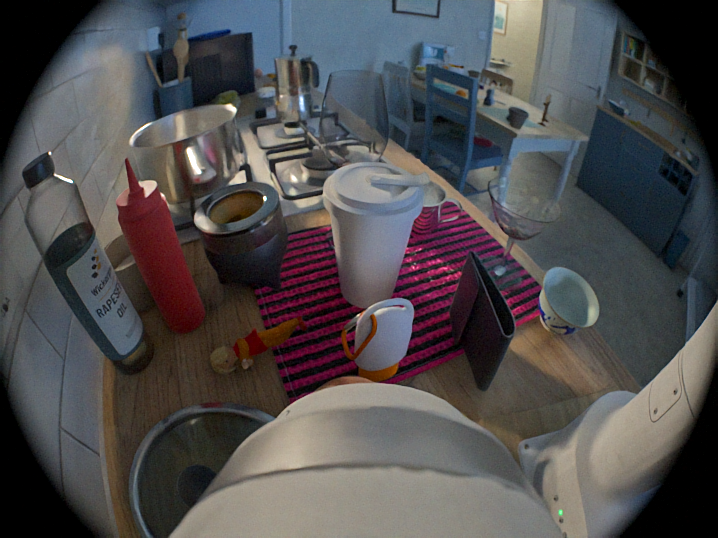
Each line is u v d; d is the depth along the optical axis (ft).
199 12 3.662
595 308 1.092
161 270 0.942
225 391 1.001
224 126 1.452
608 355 1.098
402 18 6.780
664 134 5.866
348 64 7.264
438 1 6.580
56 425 0.550
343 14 6.265
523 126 5.003
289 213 1.703
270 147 2.229
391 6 6.451
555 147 5.544
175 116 1.677
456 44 7.763
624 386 0.978
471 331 1.058
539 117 5.789
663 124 5.759
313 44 6.581
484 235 1.632
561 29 7.459
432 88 5.826
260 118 2.866
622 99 6.900
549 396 0.993
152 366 1.033
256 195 1.229
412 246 1.543
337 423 0.177
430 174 2.113
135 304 1.166
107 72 1.344
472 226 1.683
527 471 0.748
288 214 1.702
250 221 1.071
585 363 1.081
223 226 1.061
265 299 1.285
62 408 0.618
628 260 6.385
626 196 7.173
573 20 6.791
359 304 1.243
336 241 1.096
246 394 1.001
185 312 1.093
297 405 0.332
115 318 0.840
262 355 1.115
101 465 0.698
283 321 1.211
